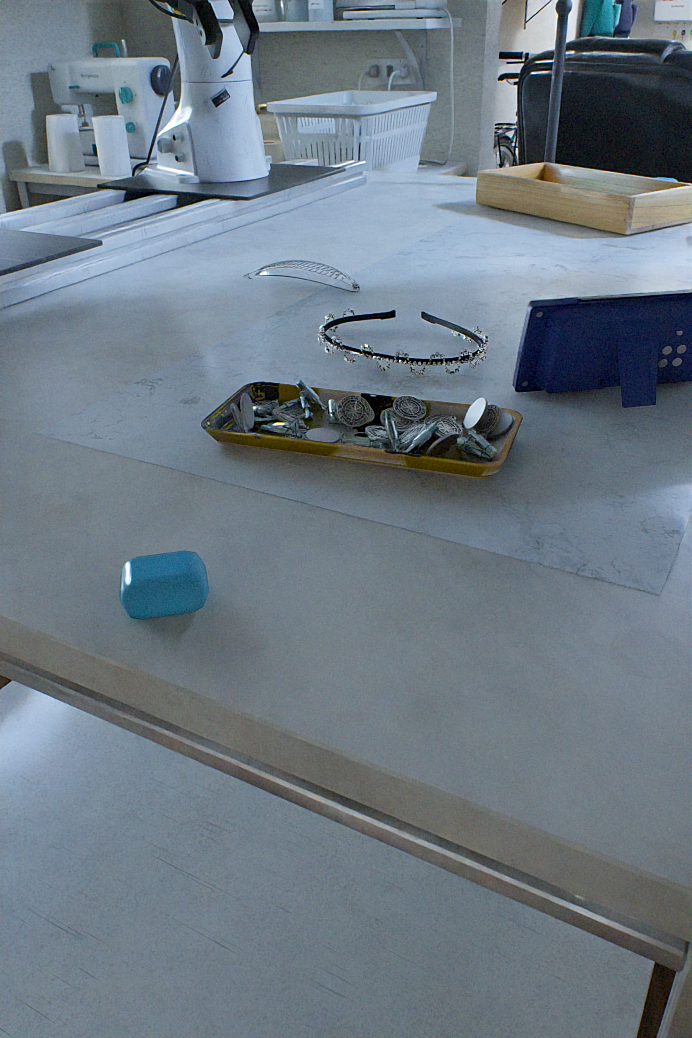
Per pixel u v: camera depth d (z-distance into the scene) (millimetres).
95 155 2558
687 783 335
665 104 1619
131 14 2821
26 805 1135
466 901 998
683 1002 336
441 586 454
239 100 1298
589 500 530
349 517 519
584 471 564
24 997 911
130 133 2463
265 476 567
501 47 4073
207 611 439
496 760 347
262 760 383
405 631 422
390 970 928
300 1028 877
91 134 2562
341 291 949
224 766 419
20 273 930
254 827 1097
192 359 767
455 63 2407
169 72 2414
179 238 1145
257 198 1278
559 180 1383
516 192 1282
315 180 1367
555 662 399
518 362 664
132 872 1042
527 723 365
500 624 425
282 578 464
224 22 1226
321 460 586
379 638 417
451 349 776
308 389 631
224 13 1231
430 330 824
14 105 2553
